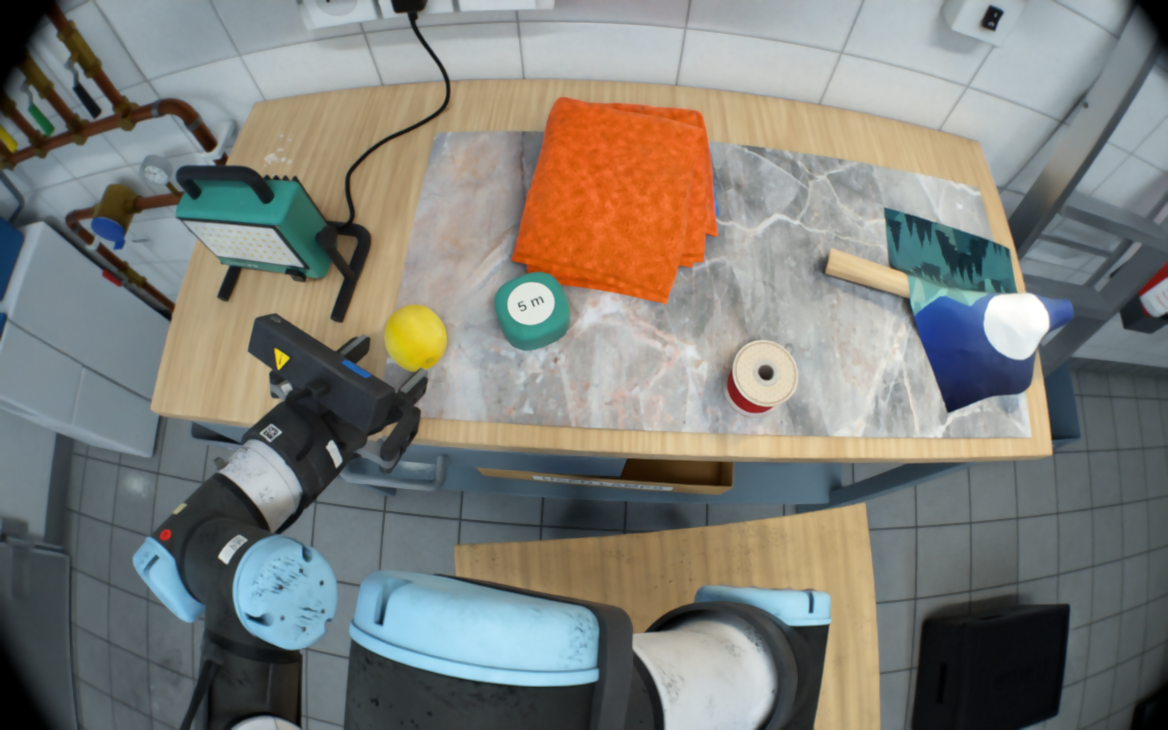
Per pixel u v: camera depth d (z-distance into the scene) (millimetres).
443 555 1377
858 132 696
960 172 685
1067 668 1230
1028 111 620
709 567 499
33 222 929
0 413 1054
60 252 961
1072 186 591
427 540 1388
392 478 631
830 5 547
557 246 575
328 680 1256
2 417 1063
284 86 694
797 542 506
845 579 494
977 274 628
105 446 1330
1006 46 525
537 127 682
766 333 597
